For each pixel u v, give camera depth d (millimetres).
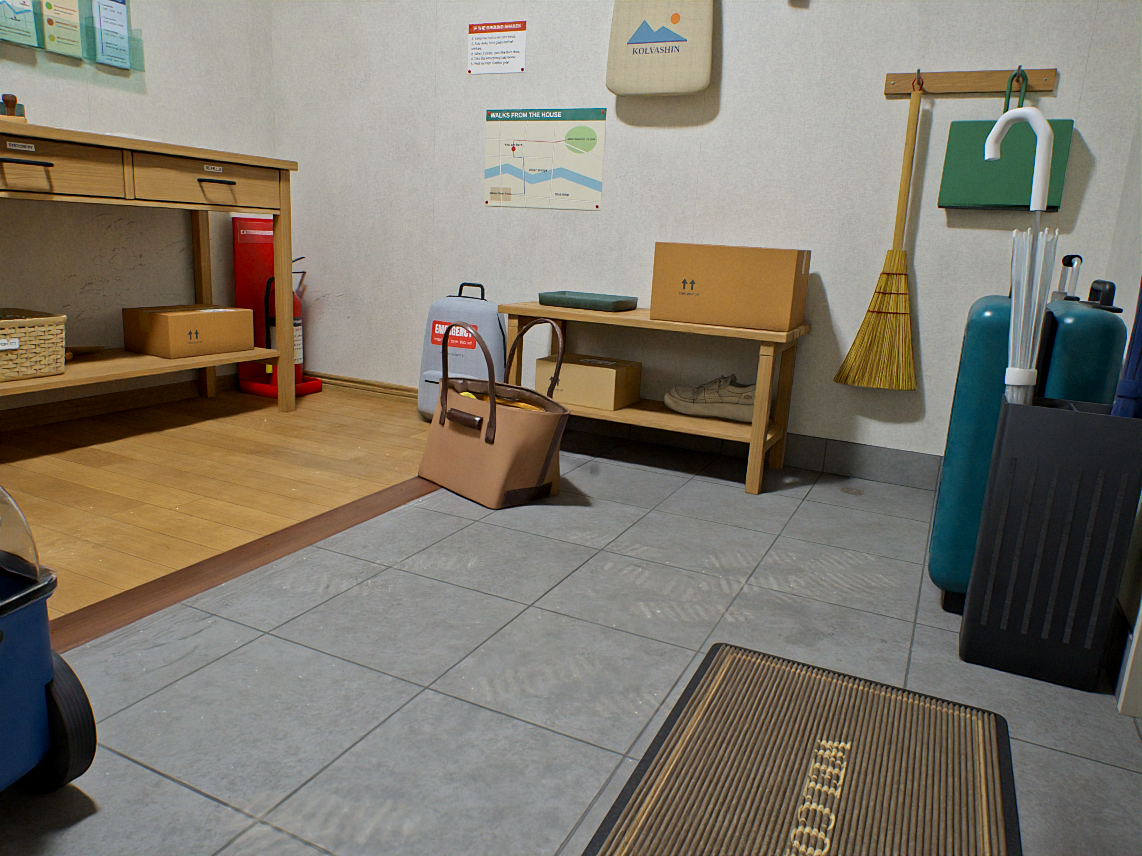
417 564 1532
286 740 994
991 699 1176
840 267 2203
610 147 2424
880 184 2122
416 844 838
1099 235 1935
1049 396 1310
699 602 1438
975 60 1980
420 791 917
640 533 1758
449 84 2621
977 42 1971
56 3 2204
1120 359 1269
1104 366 1265
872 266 2167
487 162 2610
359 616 1317
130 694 1070
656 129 2353
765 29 2175
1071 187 1942
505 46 2510
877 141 2107
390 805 893
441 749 993
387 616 1322
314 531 1656
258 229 2901
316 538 1620
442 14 2586
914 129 2015
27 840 815
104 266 2460
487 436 1858
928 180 2072
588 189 2477
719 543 1726
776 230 2258
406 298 2849
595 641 1279
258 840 832
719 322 2046
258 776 927
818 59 2132
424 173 2723
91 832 830
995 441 1246
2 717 773
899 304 2097
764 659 1238
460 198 2680
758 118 2225
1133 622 1194
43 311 2316
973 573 1259
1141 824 931
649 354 2490
